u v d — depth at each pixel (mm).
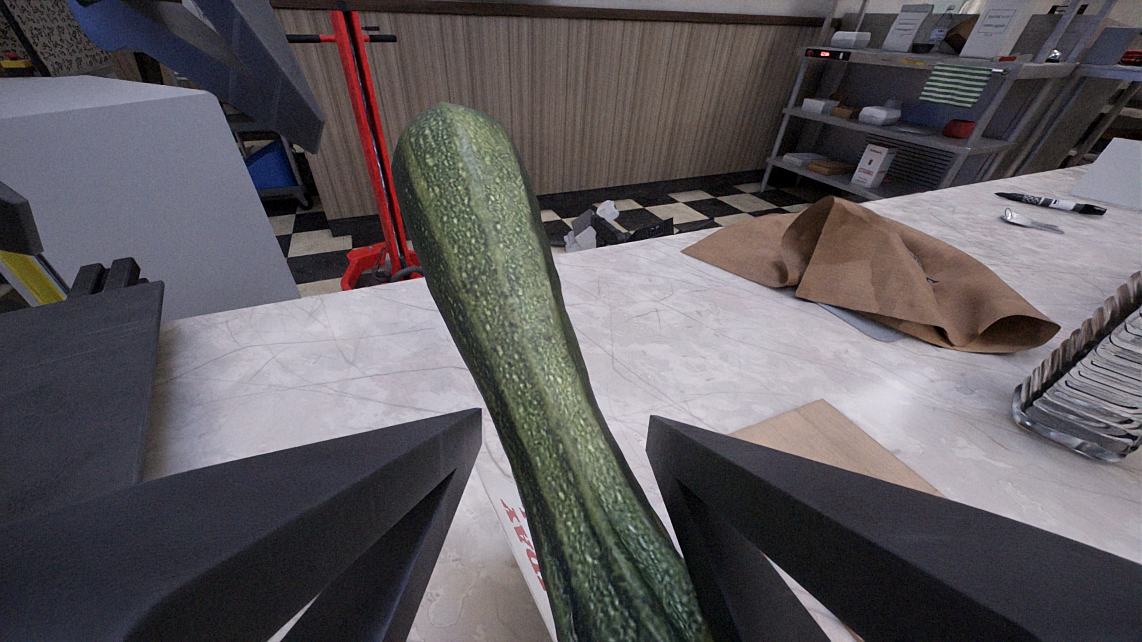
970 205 723
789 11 2540
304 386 333
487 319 93
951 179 2043
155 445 285
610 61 2295
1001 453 300
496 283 94
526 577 142
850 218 425
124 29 105
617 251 542
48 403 252
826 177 2600
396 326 400
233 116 2418
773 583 64
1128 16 3183
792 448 293
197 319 400
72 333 306
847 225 428
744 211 2748
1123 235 633
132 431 238
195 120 859
